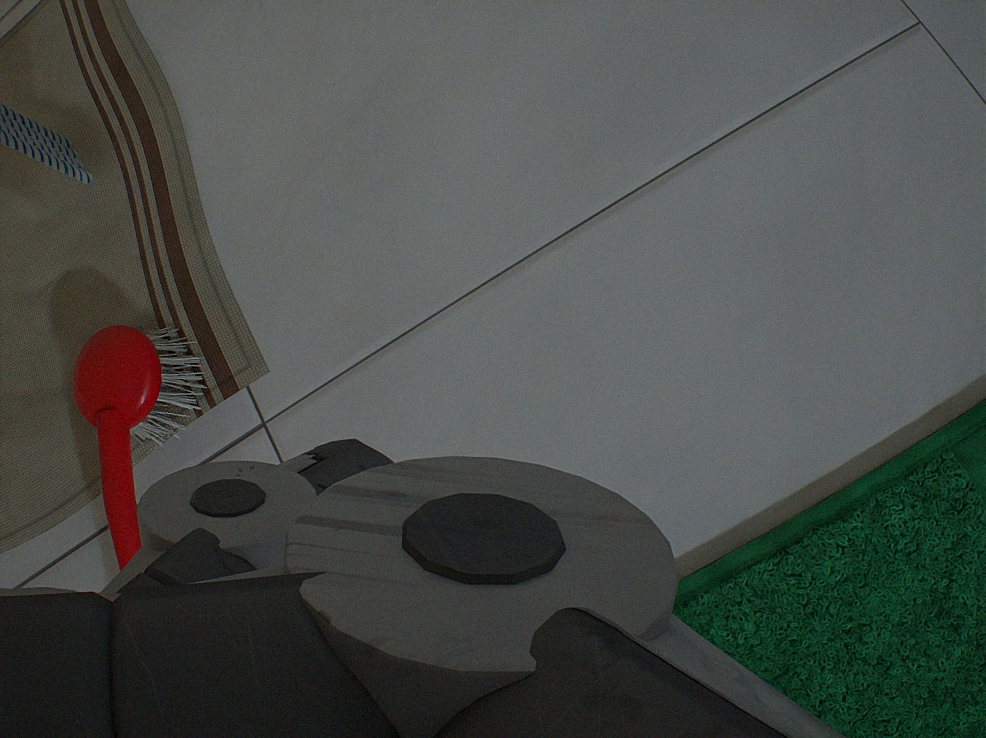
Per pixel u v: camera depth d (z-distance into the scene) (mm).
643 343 253
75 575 300
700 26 262
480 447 263
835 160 245
